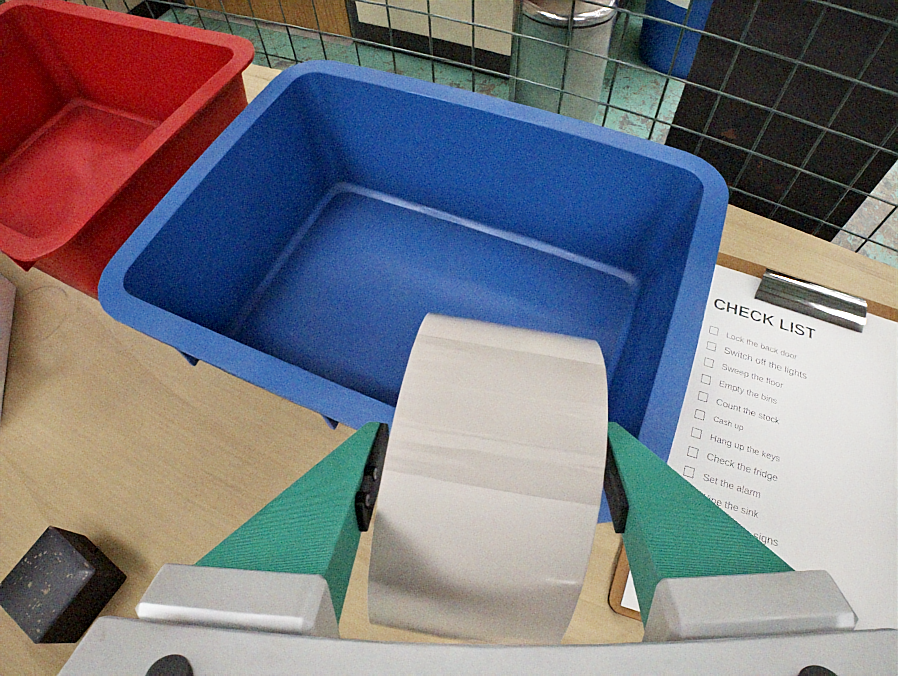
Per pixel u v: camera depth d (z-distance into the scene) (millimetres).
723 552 93
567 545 116
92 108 595
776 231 484
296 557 96
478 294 452
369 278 462
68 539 332
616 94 1948
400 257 472
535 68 1479
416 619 128
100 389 423
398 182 485
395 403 408
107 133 571
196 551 362
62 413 413
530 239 473
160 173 417
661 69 1995
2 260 493
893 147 454
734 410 398
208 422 408
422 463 119
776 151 518
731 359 418
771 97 475
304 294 456
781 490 367
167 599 84
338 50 2122
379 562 120
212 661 67
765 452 381
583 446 121
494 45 1890
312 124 454
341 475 120
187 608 82
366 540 365
